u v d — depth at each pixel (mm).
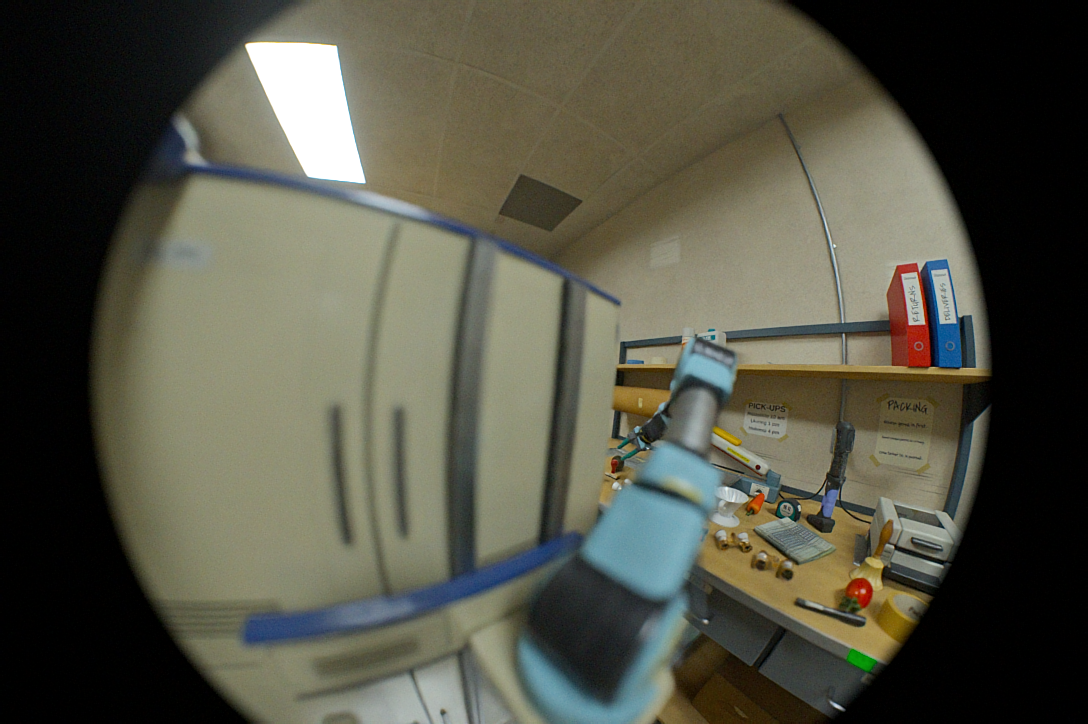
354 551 160
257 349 114
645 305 1503
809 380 636
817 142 424
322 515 146
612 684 79
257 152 704
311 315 141
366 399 178
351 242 154
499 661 153
